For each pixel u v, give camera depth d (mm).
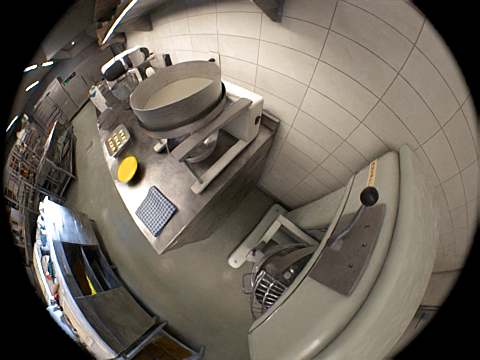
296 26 205
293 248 730
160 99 309
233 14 247
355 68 200
